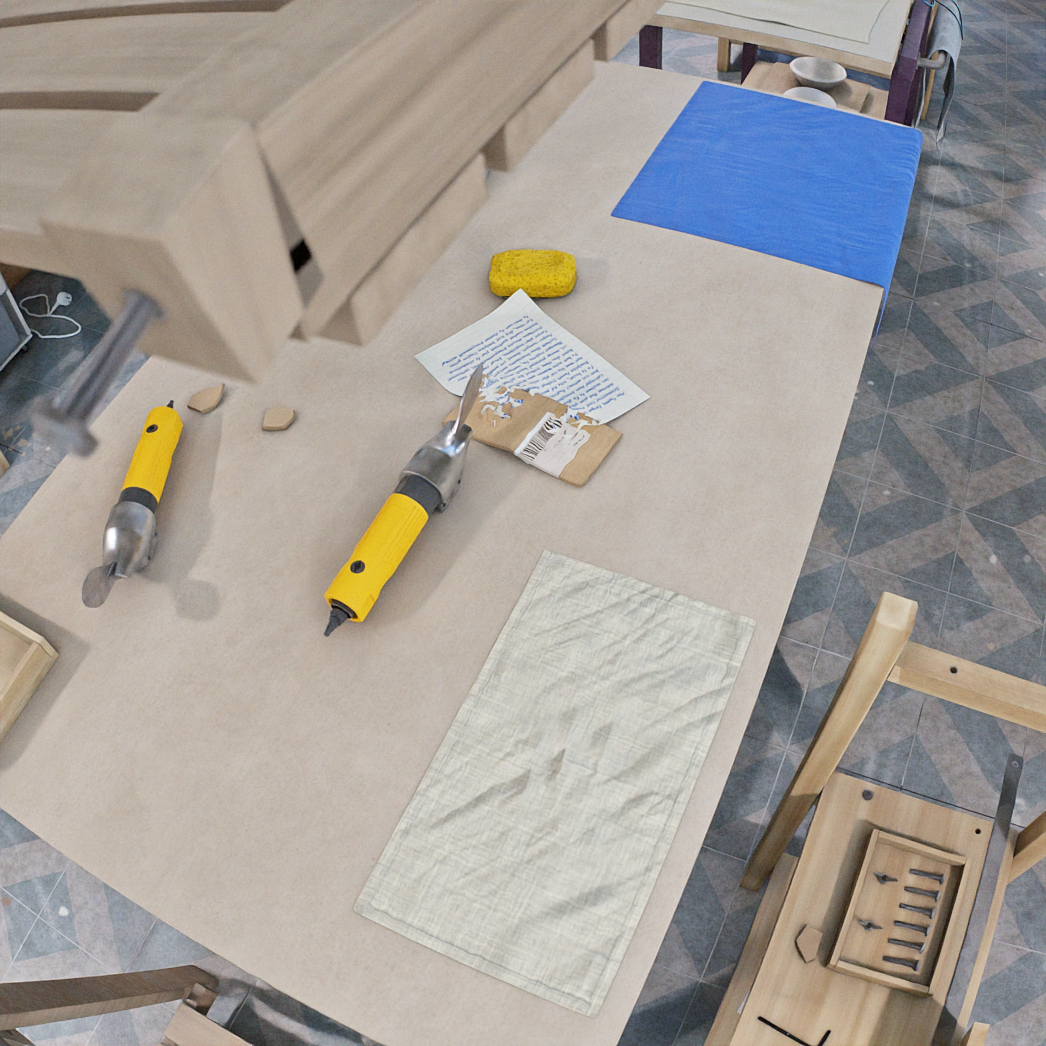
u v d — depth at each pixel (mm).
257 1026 1352
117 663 802
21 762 745
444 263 1102
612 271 1074
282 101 143
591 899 661
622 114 1297
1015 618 1710
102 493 924
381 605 824
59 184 228
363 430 949
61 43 302
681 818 694
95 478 937
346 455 930
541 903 661
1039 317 2221
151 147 138
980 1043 775
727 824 1524
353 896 671
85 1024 1342
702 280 1057
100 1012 984
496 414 937
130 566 819
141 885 678
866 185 1166
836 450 897
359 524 878
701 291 1046
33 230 215
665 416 935
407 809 711
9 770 740
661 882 666
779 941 964
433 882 675
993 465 1938
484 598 822
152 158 137
